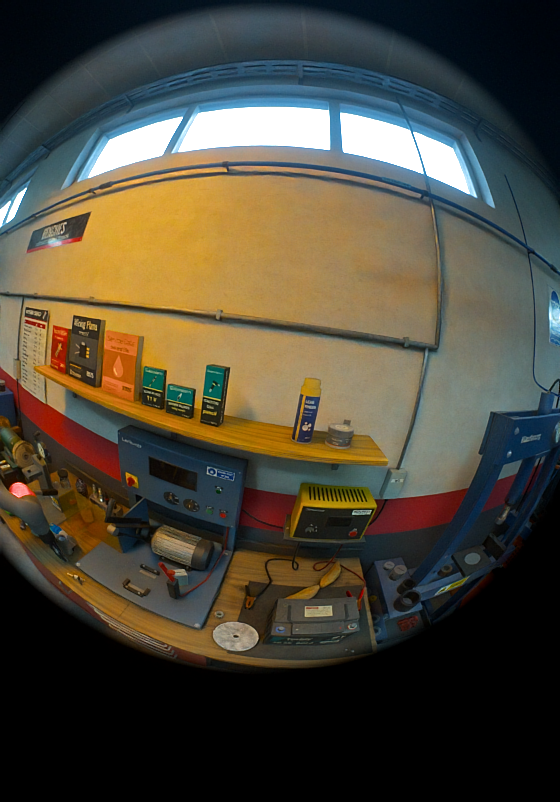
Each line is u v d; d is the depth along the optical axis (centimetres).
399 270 82.7
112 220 102.6
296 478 85.8
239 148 93.8
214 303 92.4
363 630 26.6
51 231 112.4
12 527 32.0
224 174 94.1
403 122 93.8
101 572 41.3
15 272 121.1
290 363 87.8
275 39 61.8
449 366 78.3
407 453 79.6
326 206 87.4
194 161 96.9
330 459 60.3
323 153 88.0
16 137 84.5
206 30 49.4
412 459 79.0
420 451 78.6
